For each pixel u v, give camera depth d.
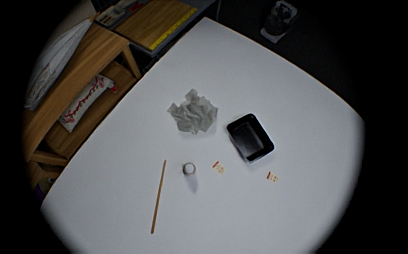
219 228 0.578
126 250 0.544
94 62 0.636
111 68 0.933
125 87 0.893
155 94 0.741
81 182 0.615
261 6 2.111
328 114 0.732
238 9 2.066
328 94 0.769
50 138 0.794
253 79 0.778
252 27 1.955
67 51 0.559
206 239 0.565
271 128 0.702
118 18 0.938
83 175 0.624
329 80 1.744
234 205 0.604
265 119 0.715
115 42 0.670
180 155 0.659
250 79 0.778
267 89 0.763
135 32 0.902
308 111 0.733
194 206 0.601
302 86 0.776
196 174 0.637
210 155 0.661
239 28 1.939
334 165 0.655
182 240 0.563
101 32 0.691
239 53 0.827
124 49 0.694
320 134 0.699
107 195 0.604
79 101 0.780
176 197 0.610
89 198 0.597
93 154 0.651
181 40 0.846
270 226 0.580
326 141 0.689
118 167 0.638
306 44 1.910
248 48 0.840
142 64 1.732
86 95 0.795
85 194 0.601
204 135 0.686
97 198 0.599
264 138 0.655
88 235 0.553
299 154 0.669
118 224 0.573
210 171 0.642
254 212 0.597
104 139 0.672
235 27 1.942
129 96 0.736
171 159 0.653
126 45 0.677
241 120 0.663
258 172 0.644
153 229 0.563
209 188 0.622
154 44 0.872
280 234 0.570
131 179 0.626
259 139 0.681
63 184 0.608
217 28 0.881
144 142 0.672
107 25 0.906
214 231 0.574
